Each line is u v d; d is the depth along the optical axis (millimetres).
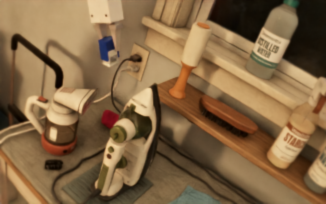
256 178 878
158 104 684
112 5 598
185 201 787
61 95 714
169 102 800
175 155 940
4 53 1574
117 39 637
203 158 974
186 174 881
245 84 805
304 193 644
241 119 746
